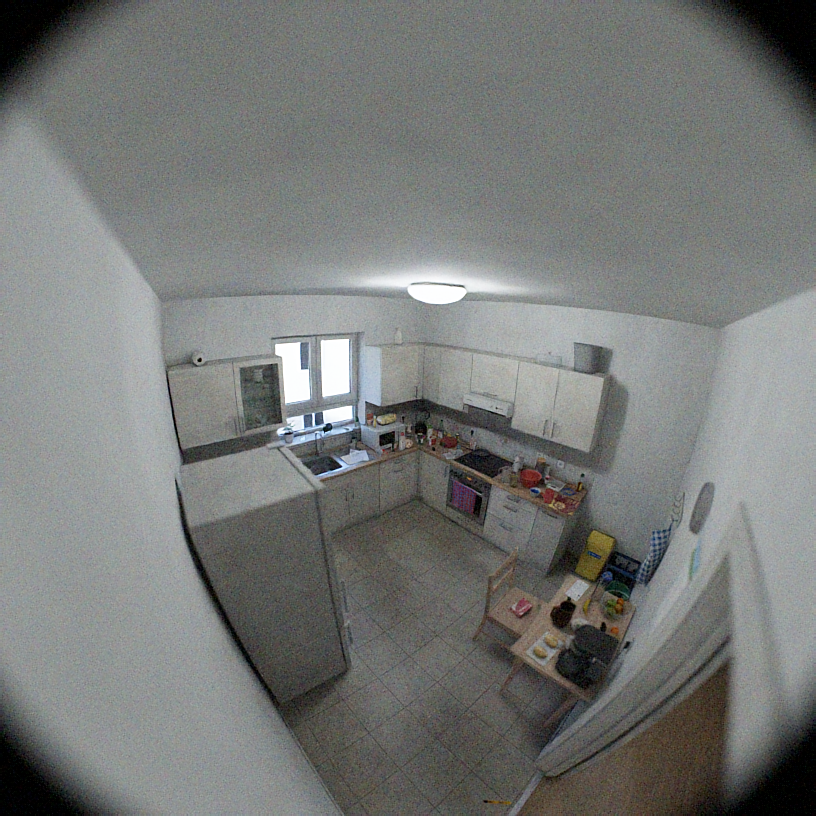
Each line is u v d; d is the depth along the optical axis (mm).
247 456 1605
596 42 96
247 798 209
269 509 1213
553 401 2804
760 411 616
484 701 1628
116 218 339
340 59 137
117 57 85
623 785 856
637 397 2431
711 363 1841
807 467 298
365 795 988
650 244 465
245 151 253
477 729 1415
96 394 320
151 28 76
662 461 2293
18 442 120
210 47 103
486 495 3311
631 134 176
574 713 1267
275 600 1321
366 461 3577
